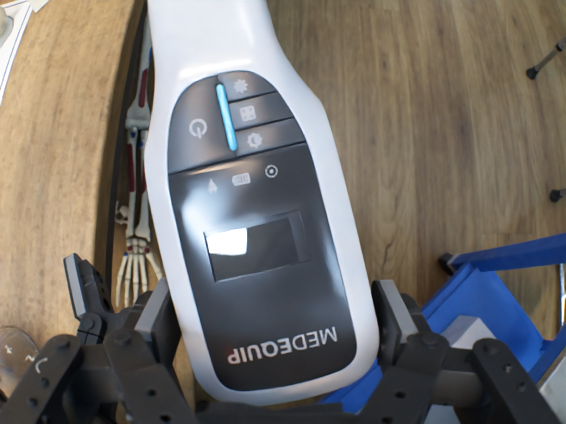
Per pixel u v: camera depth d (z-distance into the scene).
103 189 0.302
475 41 1.219
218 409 0.090
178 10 0.132
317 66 1.178
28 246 0.283
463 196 1.127
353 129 1.148
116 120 0.320
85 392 0.103
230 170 0.133
